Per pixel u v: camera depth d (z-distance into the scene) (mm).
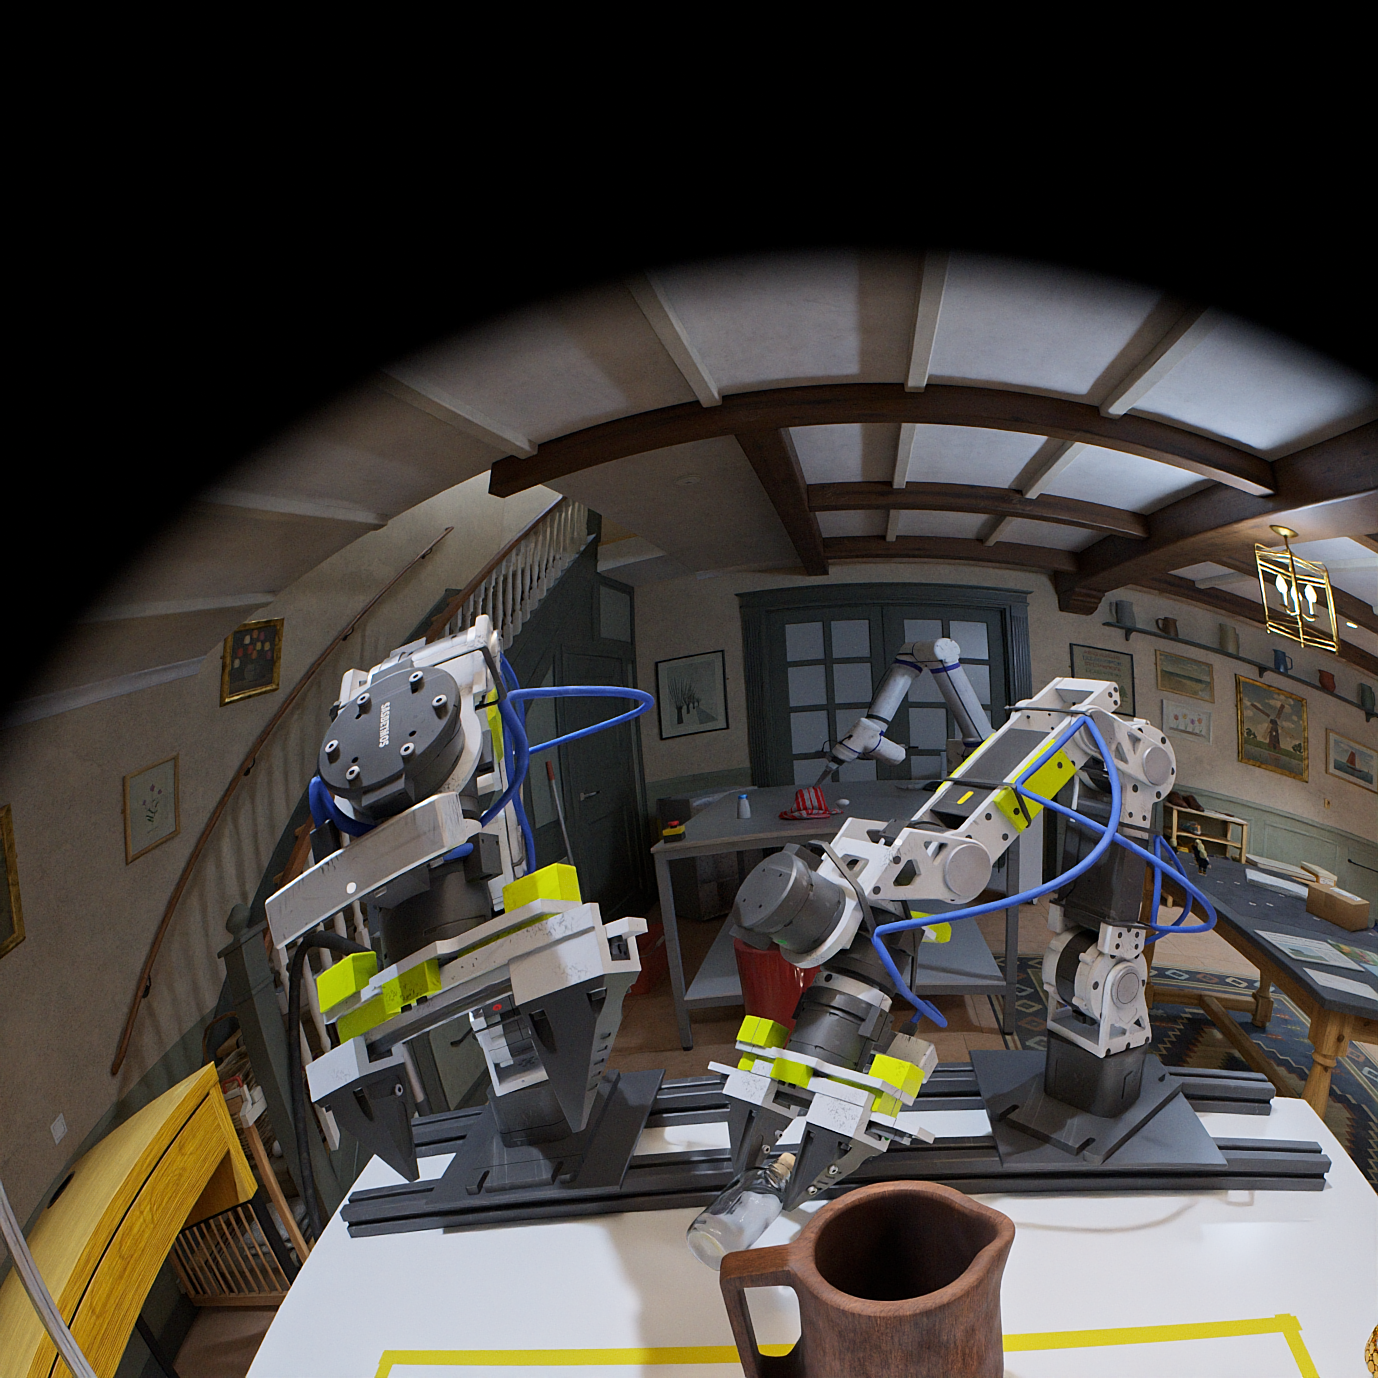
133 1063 1386
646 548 2247
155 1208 701
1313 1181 714
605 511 1352
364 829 190
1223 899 1974
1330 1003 1386
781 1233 699
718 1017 3118
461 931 264
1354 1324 583
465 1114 838
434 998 281
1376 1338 544
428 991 259
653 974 3441
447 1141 840
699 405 531
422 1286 671
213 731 1029
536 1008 274
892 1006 3104
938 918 450
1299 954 1588
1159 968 3508
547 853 2951
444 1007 288
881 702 2324
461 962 263
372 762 161
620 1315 632
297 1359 601
